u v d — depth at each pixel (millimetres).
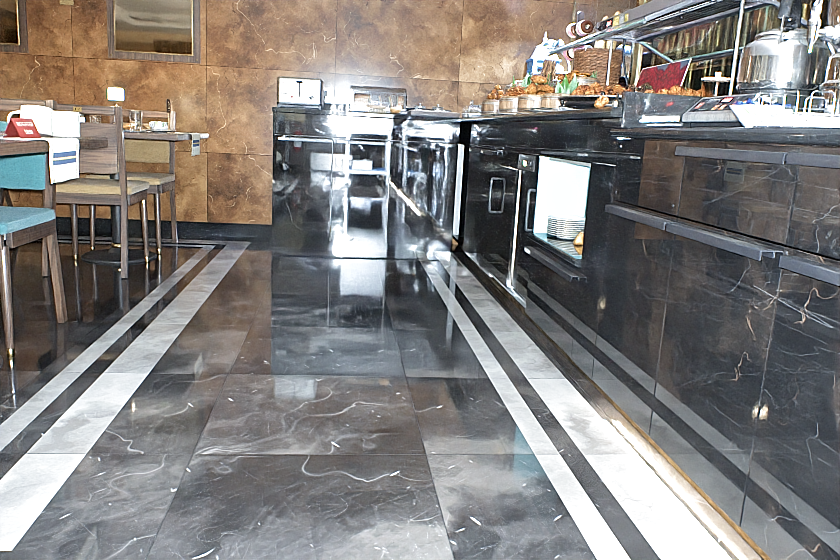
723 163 1576
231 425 1982
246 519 1516
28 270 3756
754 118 1603
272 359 2557
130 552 1377
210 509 1547
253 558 1381
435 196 4922
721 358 1561
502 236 3670
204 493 1612
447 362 2633
